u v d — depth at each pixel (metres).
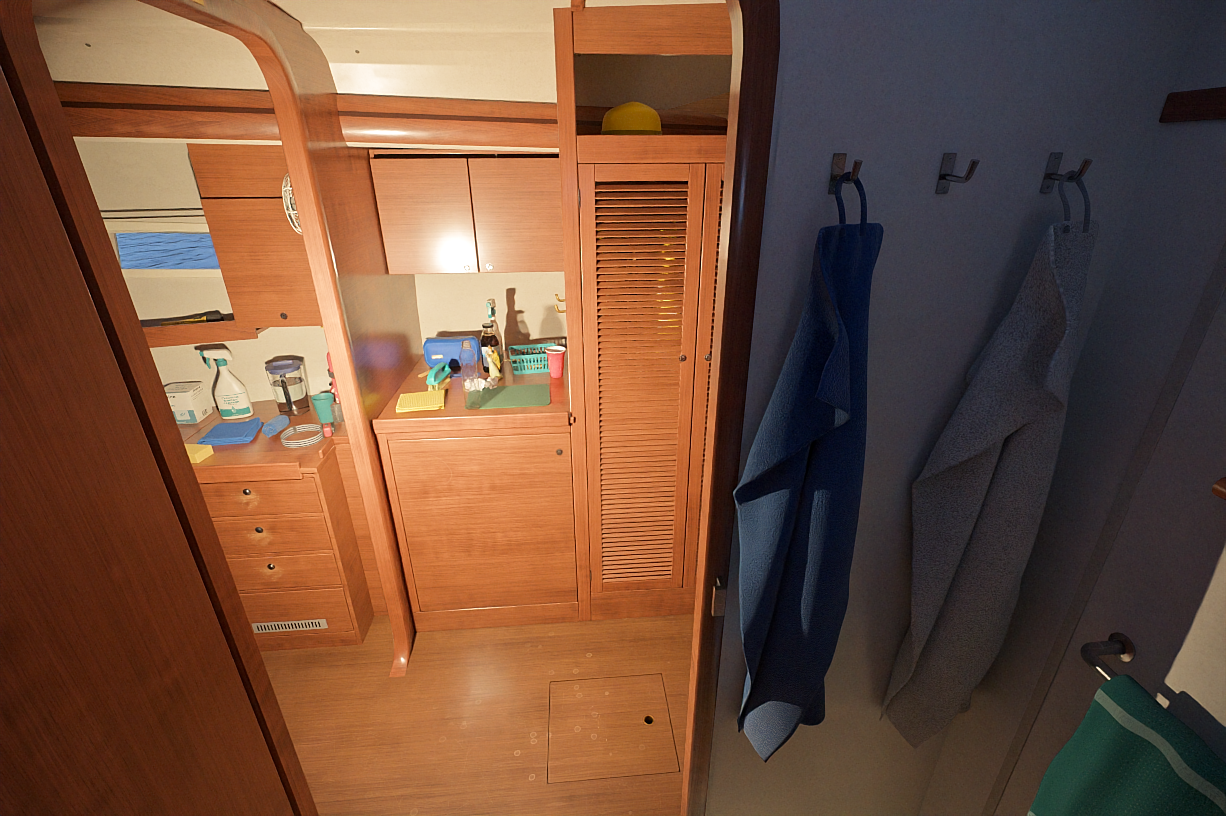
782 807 1.309
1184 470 0.739
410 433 1.852
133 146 2.039
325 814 1.589
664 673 2.021
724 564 0.983
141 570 0.737
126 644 0.707
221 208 1.825
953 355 0.866
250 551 1.932
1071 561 0.915
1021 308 0.766
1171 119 0.730
